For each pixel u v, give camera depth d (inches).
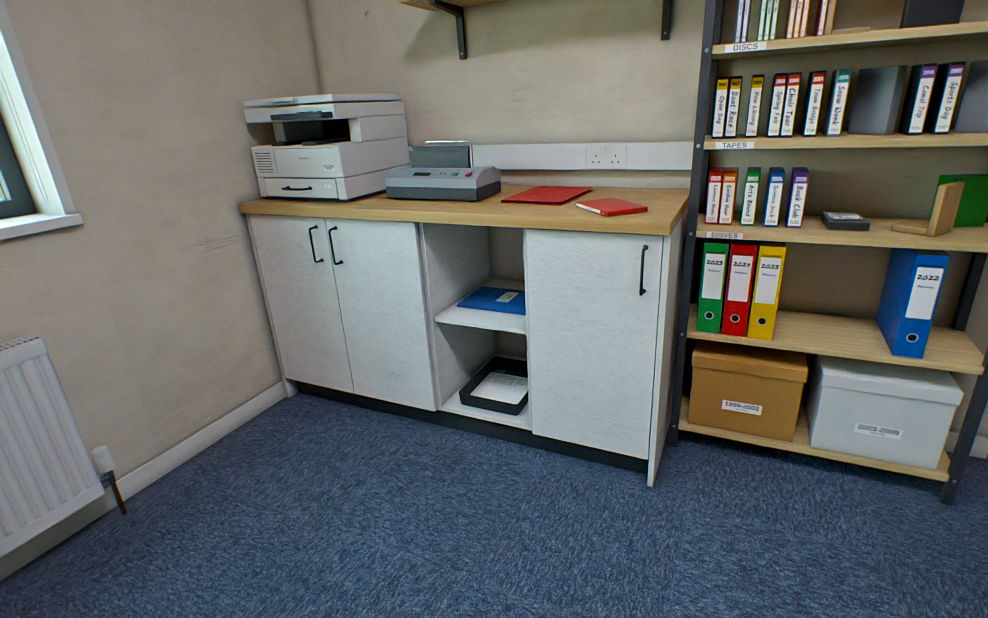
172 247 72.15
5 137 59.29
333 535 62.16
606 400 65.54
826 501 63.30
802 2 53.76
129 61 64.64
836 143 54.17
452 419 80.93
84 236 62.34
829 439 65.62
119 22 63.17
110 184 64.26
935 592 51.32
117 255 65.89
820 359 66.42
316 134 88.40
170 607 54.06
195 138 73.38
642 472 69.59
